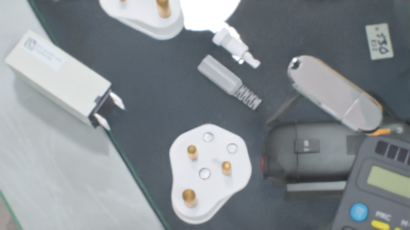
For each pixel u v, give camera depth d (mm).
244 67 1118
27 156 586
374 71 1113
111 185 581
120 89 1117
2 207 1538
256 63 588
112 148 586
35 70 562
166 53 1125
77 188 581
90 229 576
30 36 567
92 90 558
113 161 584
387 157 564
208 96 1112
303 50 1121
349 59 1117
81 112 556
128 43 1129
